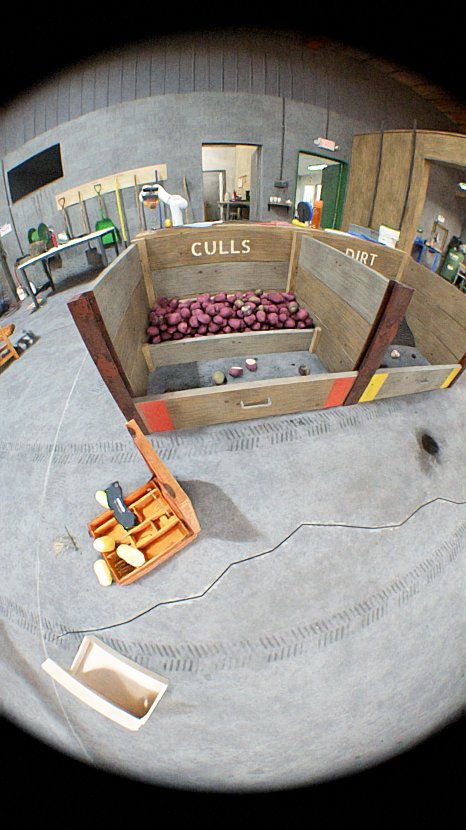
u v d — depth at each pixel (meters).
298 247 1.342
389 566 0.670
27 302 2.756
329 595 0.634
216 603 0.637
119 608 0.586
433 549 0.671
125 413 0.939
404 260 1.422
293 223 1.399
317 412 1.186
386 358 1.518
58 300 2.466
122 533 0.782
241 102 1.233
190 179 2.392
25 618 0.428
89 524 0.734
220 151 4.060
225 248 1.337
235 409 1.075
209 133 1.730
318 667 0.435
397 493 0.876
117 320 0.861
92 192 2.094
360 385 1.083
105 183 2.049
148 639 0.518
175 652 0.496
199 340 1.318
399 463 0.975
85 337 0.614
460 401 1.254
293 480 0.952
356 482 0.931
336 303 1.131
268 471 0.981
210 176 5.718
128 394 0.854
